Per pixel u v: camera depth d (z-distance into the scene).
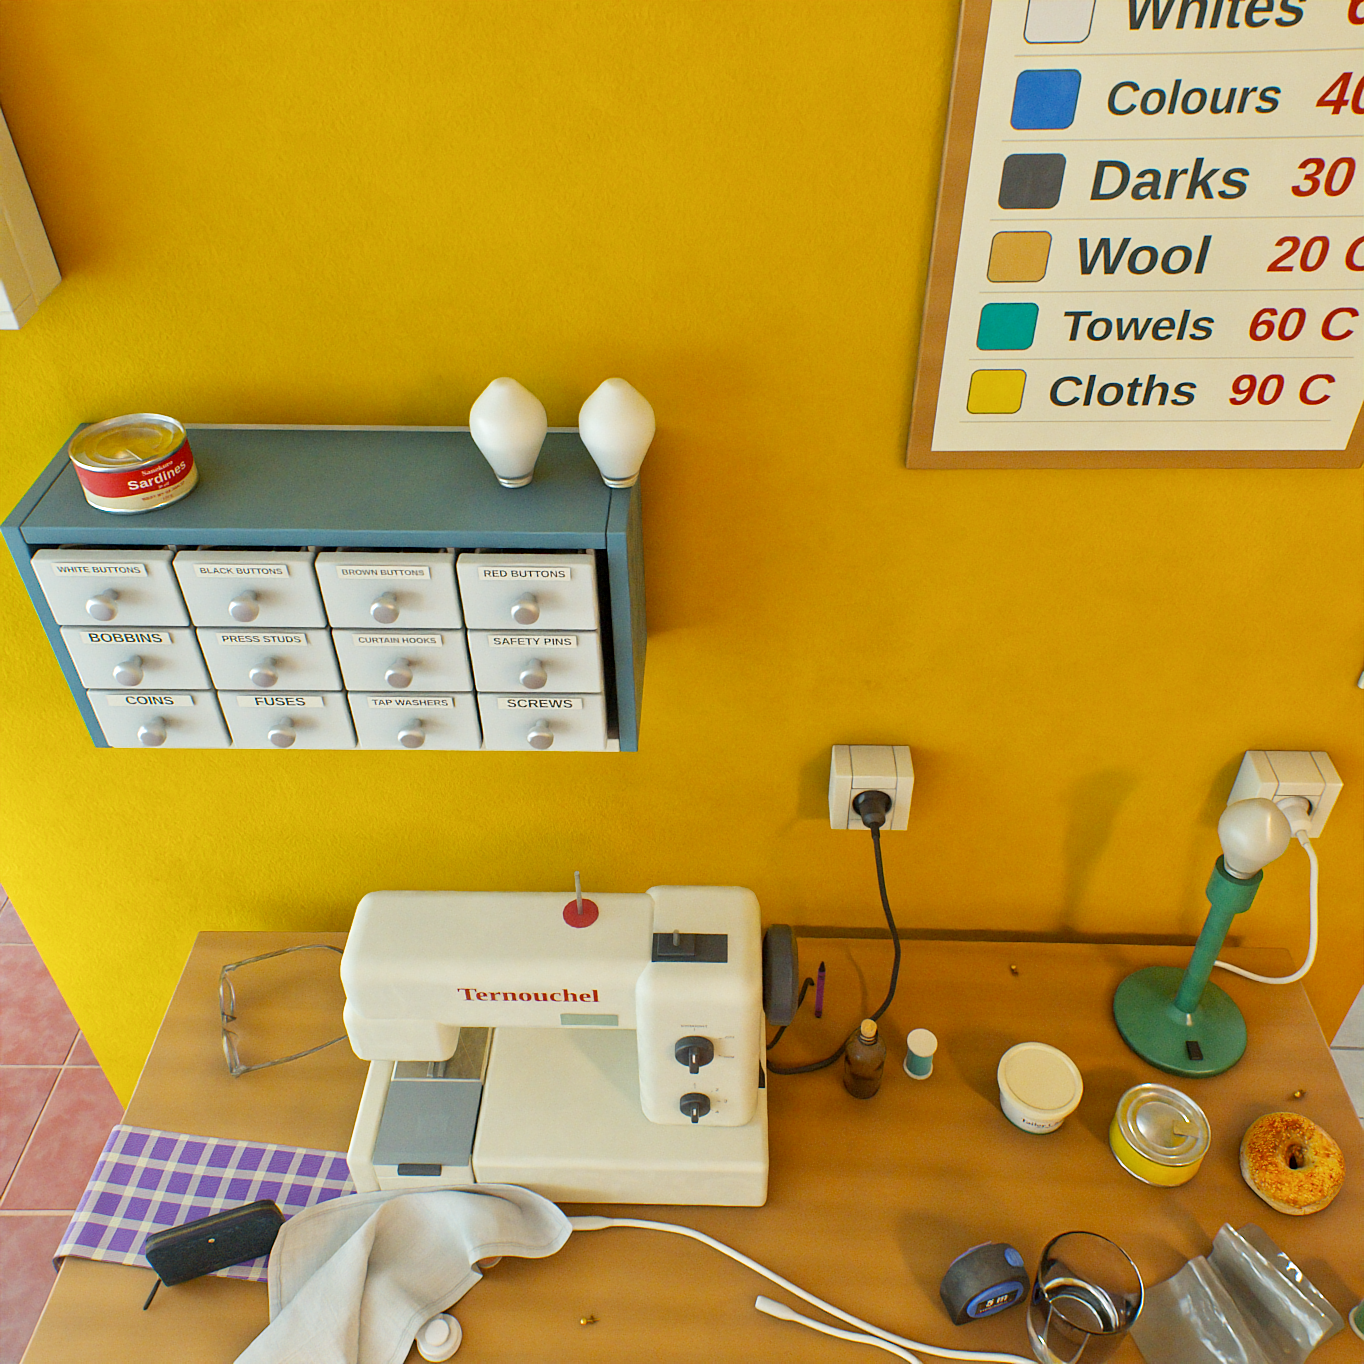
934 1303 1.152
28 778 1.391
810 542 1.164
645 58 0.903
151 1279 1.177
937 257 0.977
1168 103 0.902
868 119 0.926
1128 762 1.334
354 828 1.432
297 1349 1.110
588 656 1.024
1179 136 0.916
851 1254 1.186
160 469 0.982
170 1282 1.162
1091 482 1.117
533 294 1.017
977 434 1.073
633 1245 1.194
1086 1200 1.224
